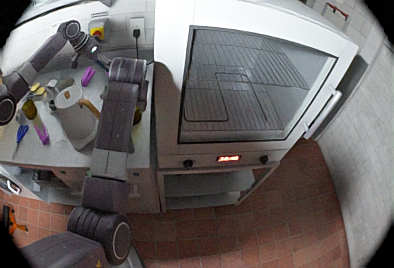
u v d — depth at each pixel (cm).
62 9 63.0
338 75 48.5
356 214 130.0
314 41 38.8
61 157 61.8
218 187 117.8
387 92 97.0
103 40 81.1
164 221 137.7
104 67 68.0
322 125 189.9
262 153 83.4
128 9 75.6
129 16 79.0
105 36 79.5
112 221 24.4
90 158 64.0
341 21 133.1
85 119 61.5
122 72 33.8
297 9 41.0
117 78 34.4
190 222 139.8
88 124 63.8
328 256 123.6
